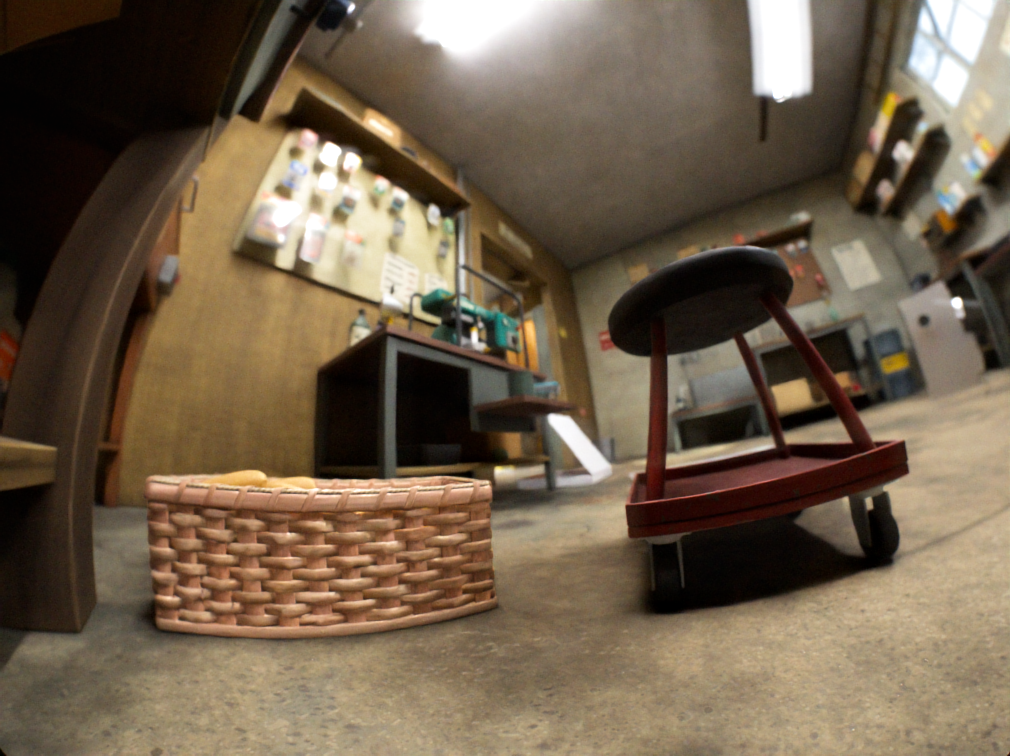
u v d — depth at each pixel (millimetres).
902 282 1761
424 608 282
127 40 119
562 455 3132
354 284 1508
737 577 265
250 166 1117
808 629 133
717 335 501
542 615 287
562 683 167
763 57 1430
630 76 1834
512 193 3066
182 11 133
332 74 1610
